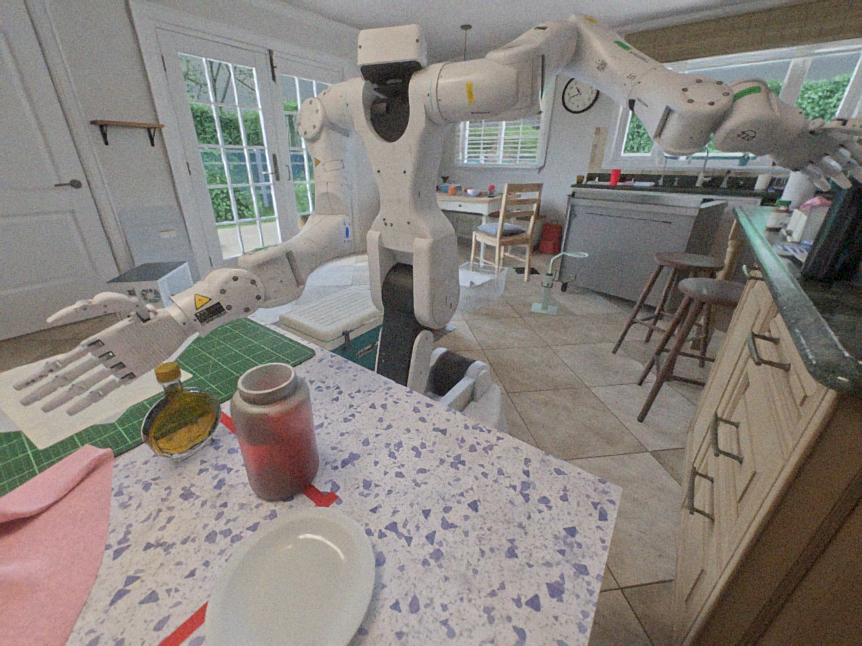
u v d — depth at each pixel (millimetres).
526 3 3083
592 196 2811
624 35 3610
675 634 774
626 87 644
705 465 977
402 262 906
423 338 902
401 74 655
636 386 1888
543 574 384
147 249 2753
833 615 521
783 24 2966
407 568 389
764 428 644
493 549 408
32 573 374
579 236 2975
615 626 911
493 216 4623
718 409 1016
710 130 589
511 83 572
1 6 1972
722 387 1061
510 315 2743
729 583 597
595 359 2143
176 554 400
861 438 444
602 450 1466
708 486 874
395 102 709
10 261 2235
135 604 355
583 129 4097
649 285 1991
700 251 2716
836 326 505
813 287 664
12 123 2105
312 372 745
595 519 444
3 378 708
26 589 363
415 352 890
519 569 389
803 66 3015
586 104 3989
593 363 2100
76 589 366
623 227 2694
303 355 803
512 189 3023
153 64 2531
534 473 508
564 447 1480
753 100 544
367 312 1819
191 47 2699
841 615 515
